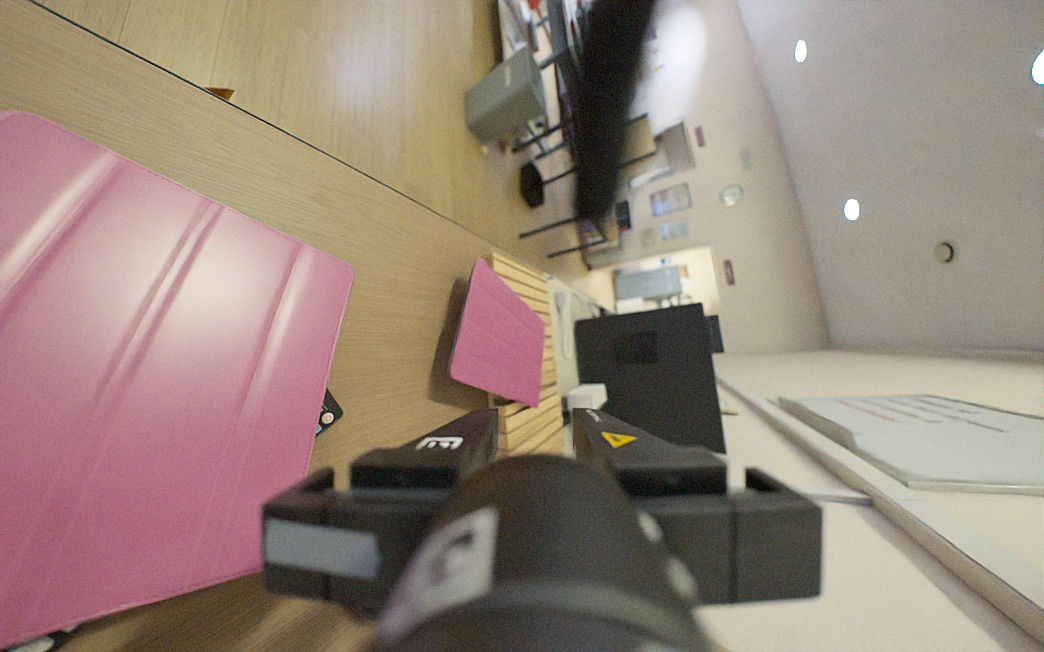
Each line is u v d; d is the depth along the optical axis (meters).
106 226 0.127
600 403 0.726
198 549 0.130
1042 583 0.236
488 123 2.029
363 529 0.063
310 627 0.193
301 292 0.209
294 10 0.993
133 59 0.148
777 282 3.701
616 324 0.828
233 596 0.161
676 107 4.483
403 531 0.062
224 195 0.187
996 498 0.408
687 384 0.723
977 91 1.372
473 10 2.398
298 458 0.181
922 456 0.566
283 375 0.186
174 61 0.681
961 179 1.565
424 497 0.070
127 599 0.105
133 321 0.130
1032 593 0.229
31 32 0.115
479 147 2.174
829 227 3.044
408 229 0.343
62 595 0.092
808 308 3.514
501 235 2.303
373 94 1.309
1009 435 0.584
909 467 0.533
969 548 0.293
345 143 1.149
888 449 0.624
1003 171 1.334
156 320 0.138
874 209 2.341
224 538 0.140
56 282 0.109
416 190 1.499
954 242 1.682
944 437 0.634
